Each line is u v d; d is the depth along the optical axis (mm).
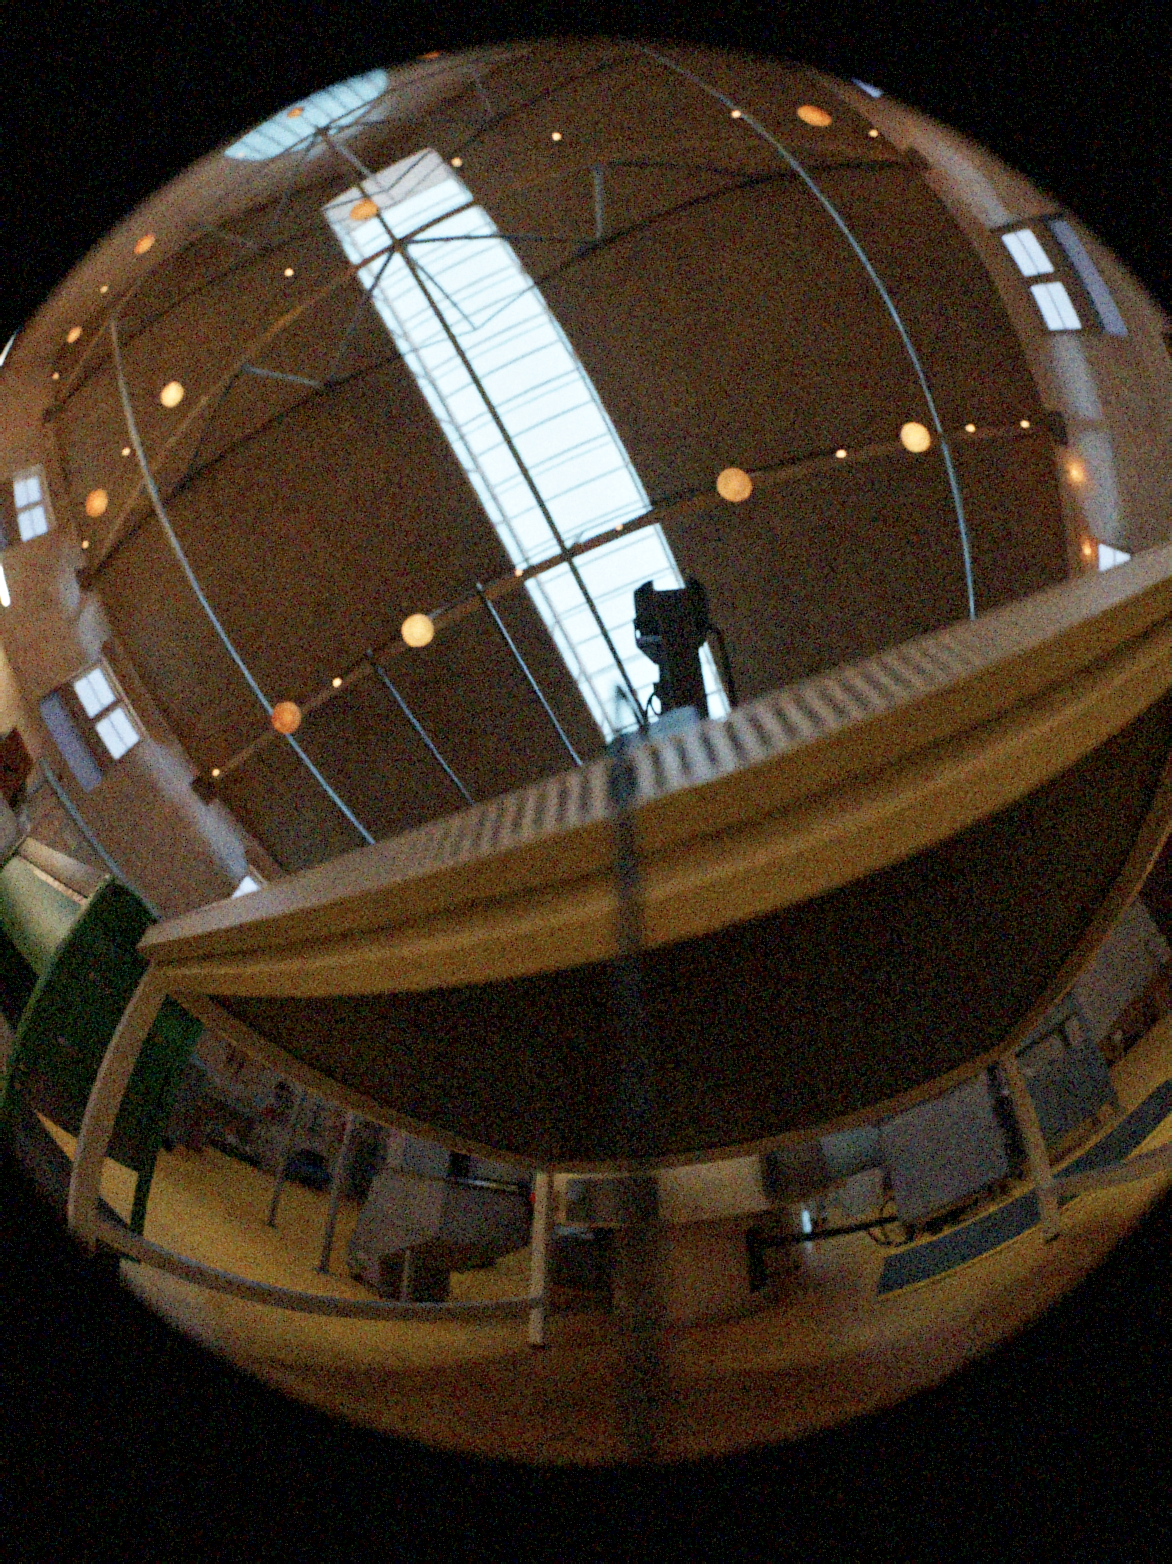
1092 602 139
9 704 1838
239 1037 464
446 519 5967
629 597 8373
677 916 207
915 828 180
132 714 4122
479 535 6270
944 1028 477
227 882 5072
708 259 3147
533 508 7370
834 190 1537
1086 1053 845
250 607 4997
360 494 5257
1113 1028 1829
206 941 293
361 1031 412
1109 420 1366
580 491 7294
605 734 8447
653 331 4237
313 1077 554
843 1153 814
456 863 212
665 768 205
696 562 6468
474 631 6710
